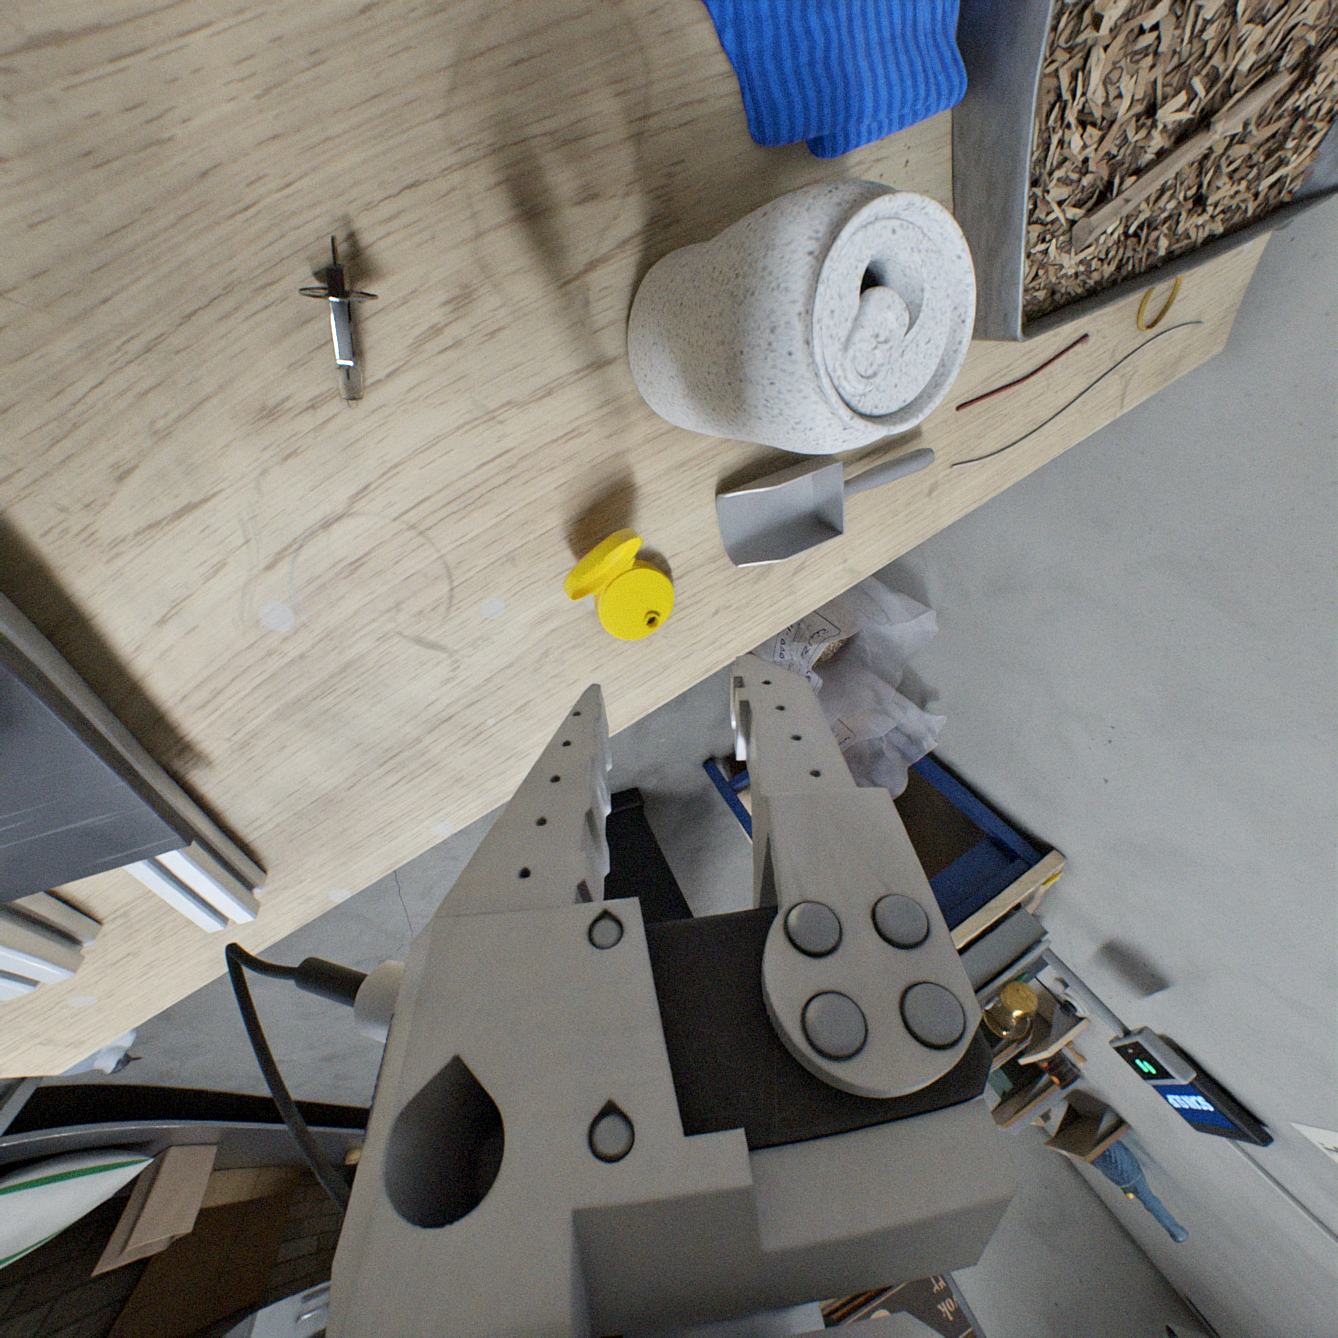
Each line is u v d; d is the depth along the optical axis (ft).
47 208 0.334
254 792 0.712
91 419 0.407
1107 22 0.483
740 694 0.338
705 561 0.828
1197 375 1.252
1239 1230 3.484
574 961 0.171
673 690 0.961
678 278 0.435
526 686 0.820
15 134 0.316
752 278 0.336
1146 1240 5.655
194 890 0.666
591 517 0.707
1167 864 2.348
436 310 0.496
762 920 0.191
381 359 0.500
